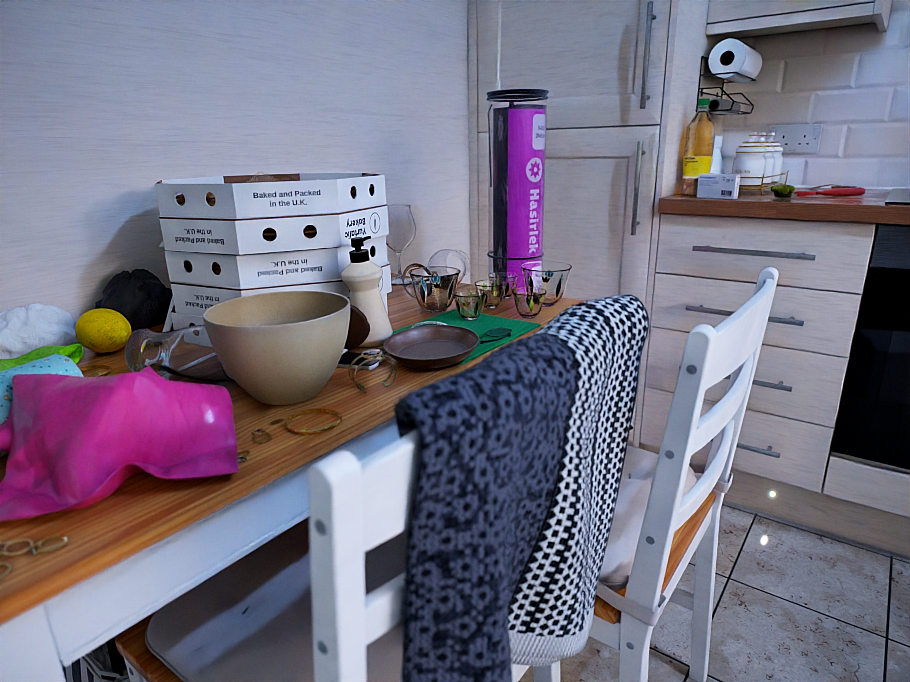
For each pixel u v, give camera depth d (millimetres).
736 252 1479
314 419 697
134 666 727
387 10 1547
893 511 1454
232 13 1210
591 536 649
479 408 432
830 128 1793
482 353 904
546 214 1827
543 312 1132
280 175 1235
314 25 1374
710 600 1116
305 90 1387
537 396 481
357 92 1515
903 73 1655
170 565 544
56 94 988
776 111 1866
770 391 1557
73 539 486
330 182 916
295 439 650
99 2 1015
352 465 372
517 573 556
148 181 1135
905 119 1681
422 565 434
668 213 1607
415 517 420
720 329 651
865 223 1335
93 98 1034
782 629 1305
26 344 936
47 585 440
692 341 623
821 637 1281
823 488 1541
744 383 825
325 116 1447
